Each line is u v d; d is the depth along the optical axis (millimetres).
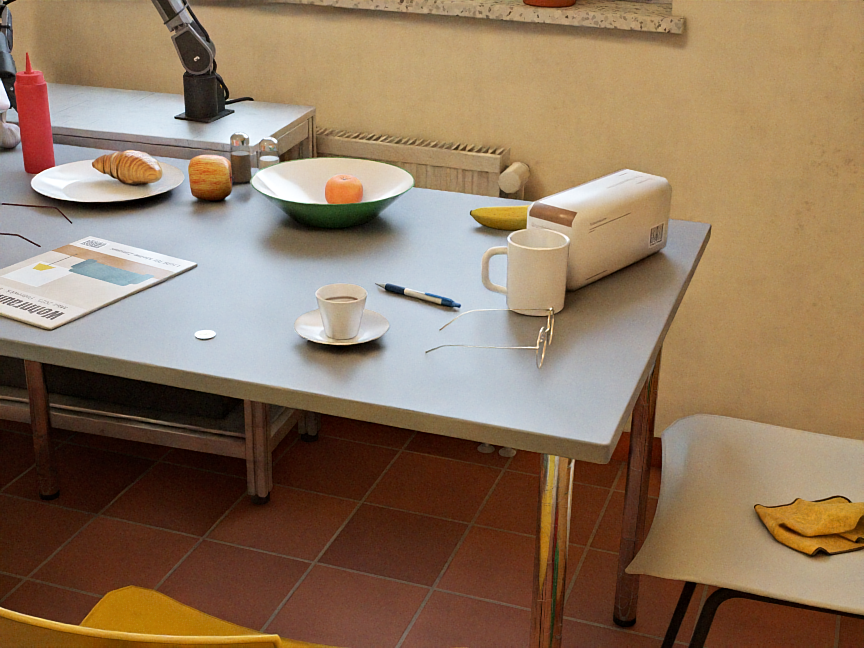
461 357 1555
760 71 2446
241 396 1491
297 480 2737
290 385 1474
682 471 1890
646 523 2605
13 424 2945
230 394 1496
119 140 2417
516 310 1683
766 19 2407
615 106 2564
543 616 1526
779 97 2452
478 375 1509
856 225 2493
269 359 1539
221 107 2544
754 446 1936
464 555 2484
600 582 2410
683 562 1637
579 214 1717
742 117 2489
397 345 1584
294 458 2825
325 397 1453
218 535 2532
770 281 2591
